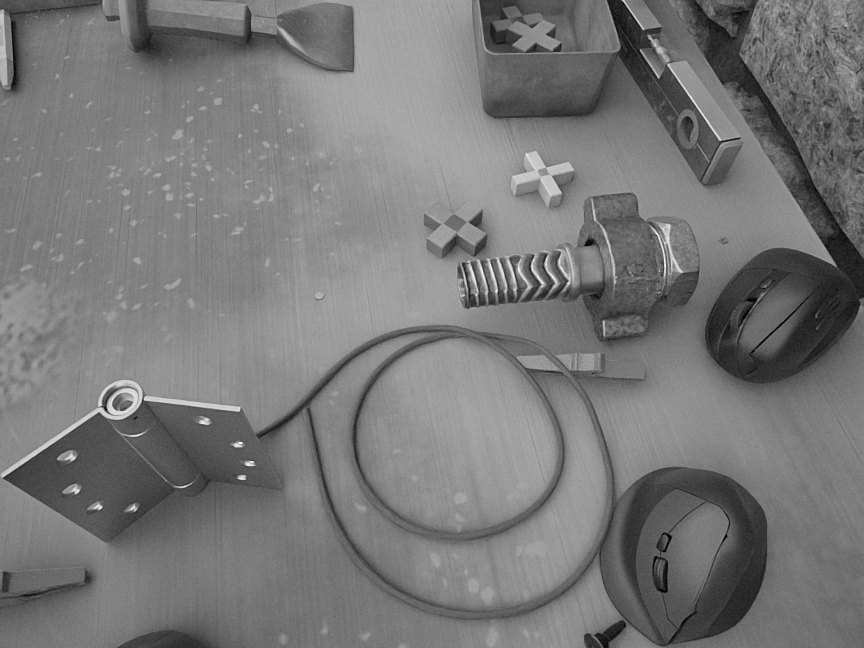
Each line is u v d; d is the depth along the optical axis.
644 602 0.361
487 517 0.396
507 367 0.450
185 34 0.613
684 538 0.339
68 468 0.316
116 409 0.315
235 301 0.478
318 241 0.507
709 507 0.340
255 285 0.485
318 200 0.530
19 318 0.469
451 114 0.585
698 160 0.537
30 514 0.395
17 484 0.298
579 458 0.415
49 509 0.397
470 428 0.426
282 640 0.359
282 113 0.584
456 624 0.364
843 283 0.419
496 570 0.379
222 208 0.525
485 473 0.410
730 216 0.523
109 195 0.532
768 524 0.394
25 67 0.616
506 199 0.531
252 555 0.383
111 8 0.592
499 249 0.504
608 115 0.585
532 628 0.363
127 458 0.345
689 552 0.336
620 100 0.596
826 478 0.409
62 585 0.362
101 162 0.551
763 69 0.701
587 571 0.379
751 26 0.711
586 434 0.424
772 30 0.675
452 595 0.372
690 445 0.420
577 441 0.422
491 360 0.453
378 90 0.601
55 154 0.556
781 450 0.419
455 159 0.555
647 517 0.367
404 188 0.537
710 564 0.330
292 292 0.482
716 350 0.434
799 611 0.368
